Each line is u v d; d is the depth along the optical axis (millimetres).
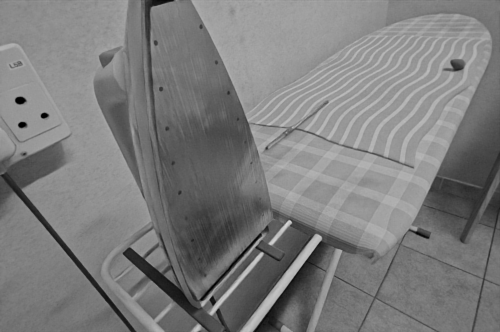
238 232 273
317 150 461
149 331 279
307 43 820
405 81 611
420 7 1145
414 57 713
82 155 434
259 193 281
